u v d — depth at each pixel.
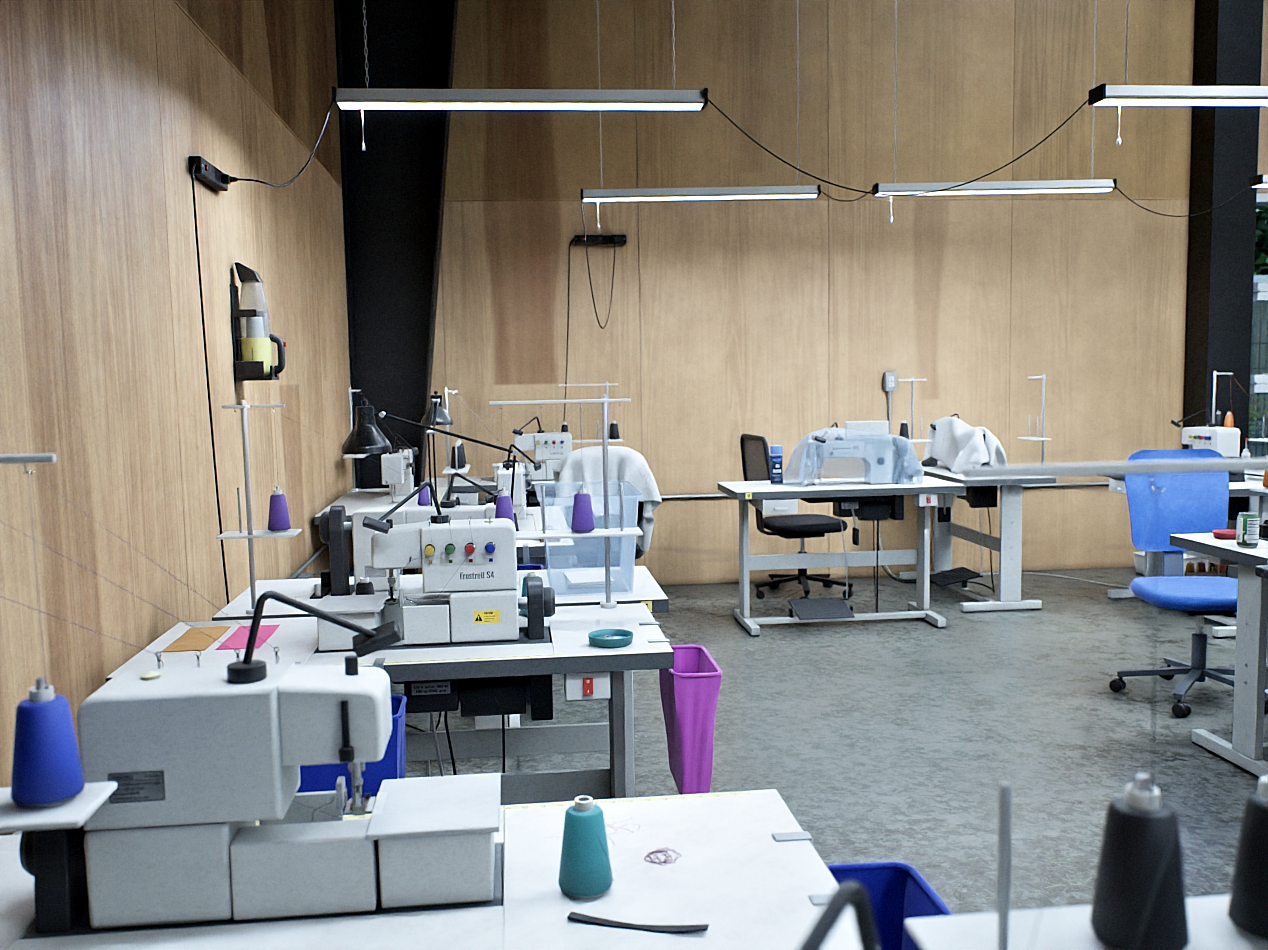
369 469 6.723
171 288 3.083
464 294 6.988
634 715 4.551
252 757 1.273
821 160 7.155
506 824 1.554
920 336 7.337
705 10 6.985
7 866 1.448
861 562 6.216
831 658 5.388
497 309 7.019
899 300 7.299
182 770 1.266
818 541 7.393
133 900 1.274
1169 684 4.849
